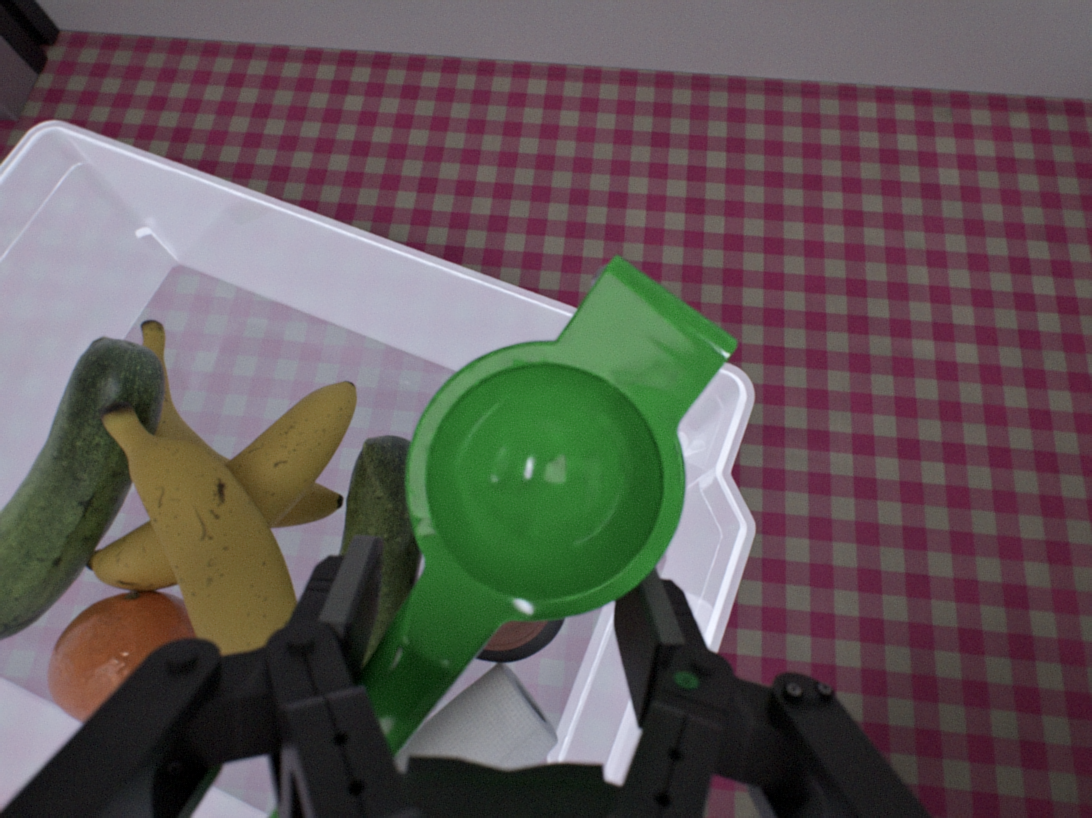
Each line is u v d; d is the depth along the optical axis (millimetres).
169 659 115
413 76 461
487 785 102
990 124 438
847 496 361
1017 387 380
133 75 466
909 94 448
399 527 322
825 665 334
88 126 452
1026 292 399
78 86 463
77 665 281
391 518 322
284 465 304
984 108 443
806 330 393
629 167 433
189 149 444
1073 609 341
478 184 431
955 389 380
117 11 459
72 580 329
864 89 450
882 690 330
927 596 344
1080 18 391
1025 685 330
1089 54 412
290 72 464
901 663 334
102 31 477
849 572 349
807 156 433
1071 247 408
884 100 446
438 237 419
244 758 122
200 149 444
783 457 369
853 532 355
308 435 312
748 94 450
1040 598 343
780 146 436
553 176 432
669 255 411
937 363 385
